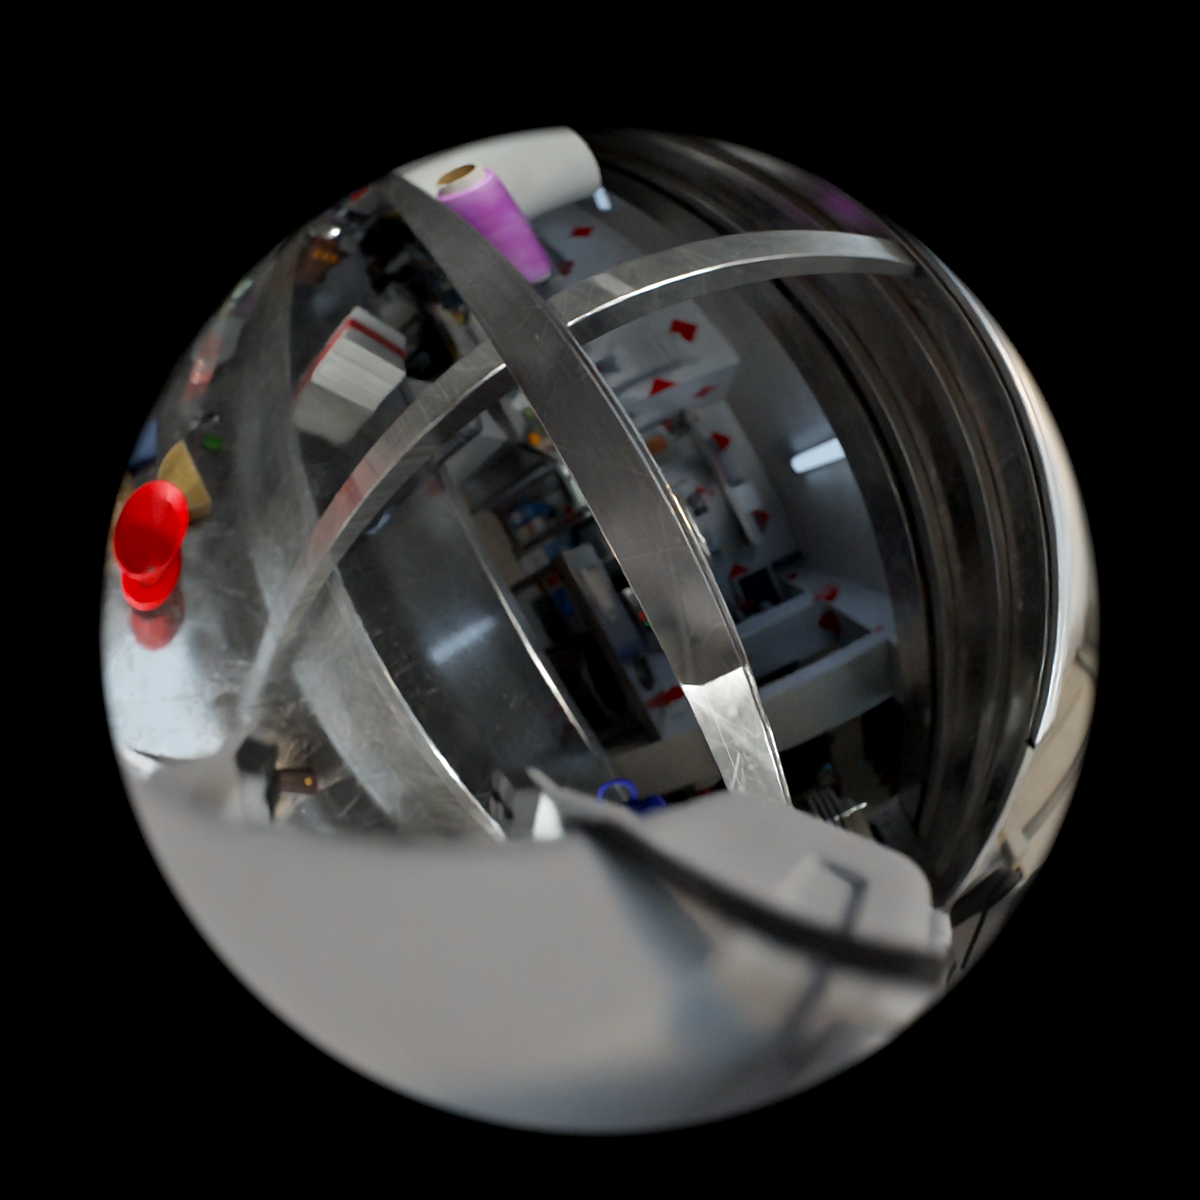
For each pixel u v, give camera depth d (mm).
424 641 368
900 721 2259
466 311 1366
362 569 311
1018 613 146
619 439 142
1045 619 81
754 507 2608
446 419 163
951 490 216
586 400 138
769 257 83
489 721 416
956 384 112
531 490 2947
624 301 119
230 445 197
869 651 1279
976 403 99
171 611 120
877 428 295
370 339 284
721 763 186
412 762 339
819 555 2440
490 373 144
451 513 518
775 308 293
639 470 146
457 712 372
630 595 2779
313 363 252
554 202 200
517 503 3116
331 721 308
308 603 263
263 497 270
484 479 2439
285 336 185
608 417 140
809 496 2083
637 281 110
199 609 163
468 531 544
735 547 3058
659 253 99
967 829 248
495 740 410
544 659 610
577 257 1582
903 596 407
